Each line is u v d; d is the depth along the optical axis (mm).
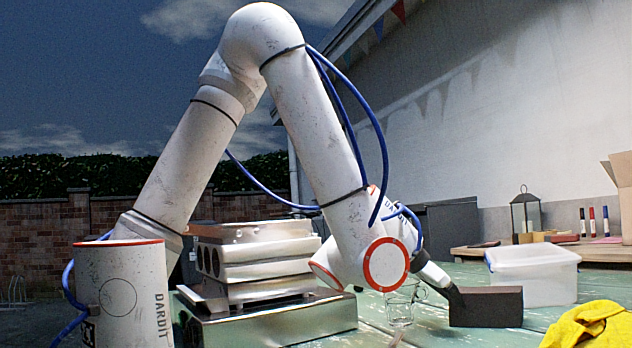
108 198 5193
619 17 1192
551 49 1537
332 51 3442
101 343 361
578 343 463
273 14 527
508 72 1805
